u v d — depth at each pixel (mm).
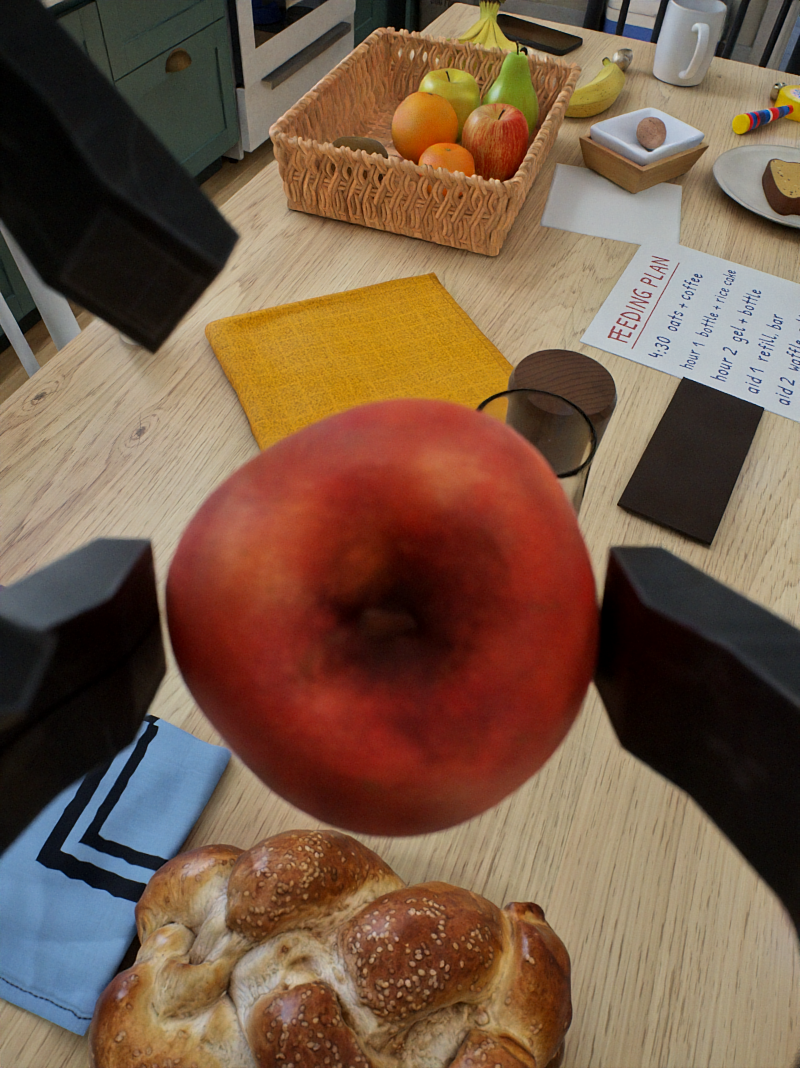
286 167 761
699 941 393
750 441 616
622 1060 359
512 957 341
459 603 109
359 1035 312
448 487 104
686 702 104
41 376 628
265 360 634
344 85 853
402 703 107
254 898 334
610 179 876
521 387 378
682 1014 372
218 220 115
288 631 105
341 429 113
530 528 107
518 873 410
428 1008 316
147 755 434
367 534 107
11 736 93
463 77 873
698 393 649
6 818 93
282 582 104
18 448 578
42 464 569
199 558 109
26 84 101
